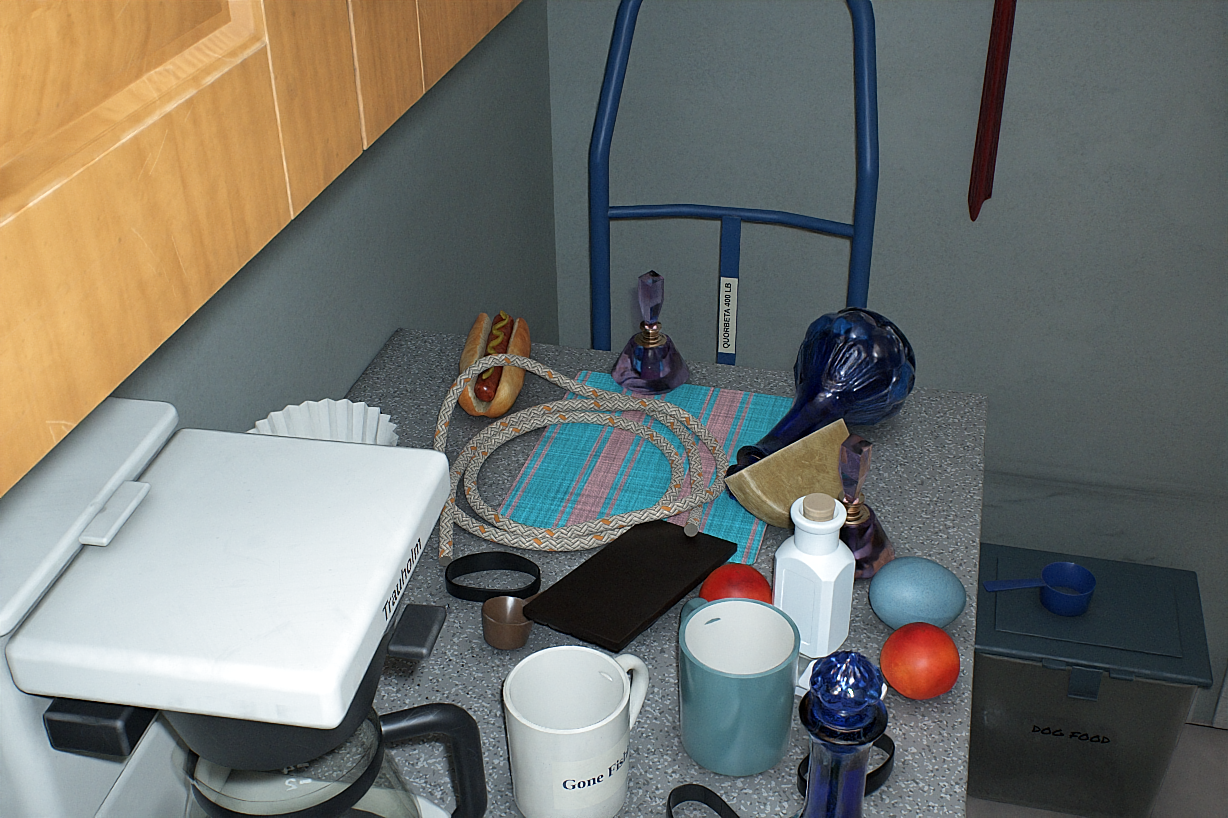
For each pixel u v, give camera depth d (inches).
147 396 41.90
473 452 51.75
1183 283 75.86
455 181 65.62
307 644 25.17
